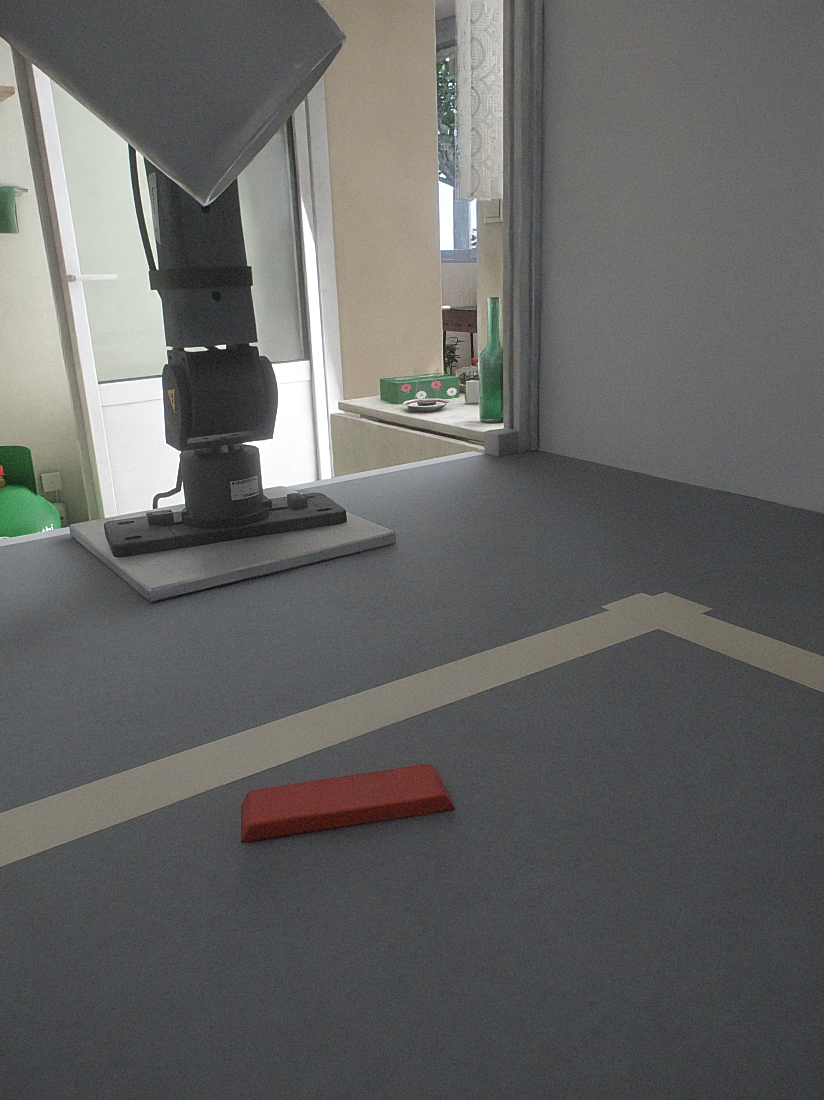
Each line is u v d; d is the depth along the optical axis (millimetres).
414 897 334
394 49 3422
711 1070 263
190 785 410
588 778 404
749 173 768
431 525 783
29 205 2829
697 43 785
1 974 308
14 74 2730
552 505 829
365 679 505
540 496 860
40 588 667
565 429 1012
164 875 352
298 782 409
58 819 390
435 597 620
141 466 3024
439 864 352
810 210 731
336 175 3320
